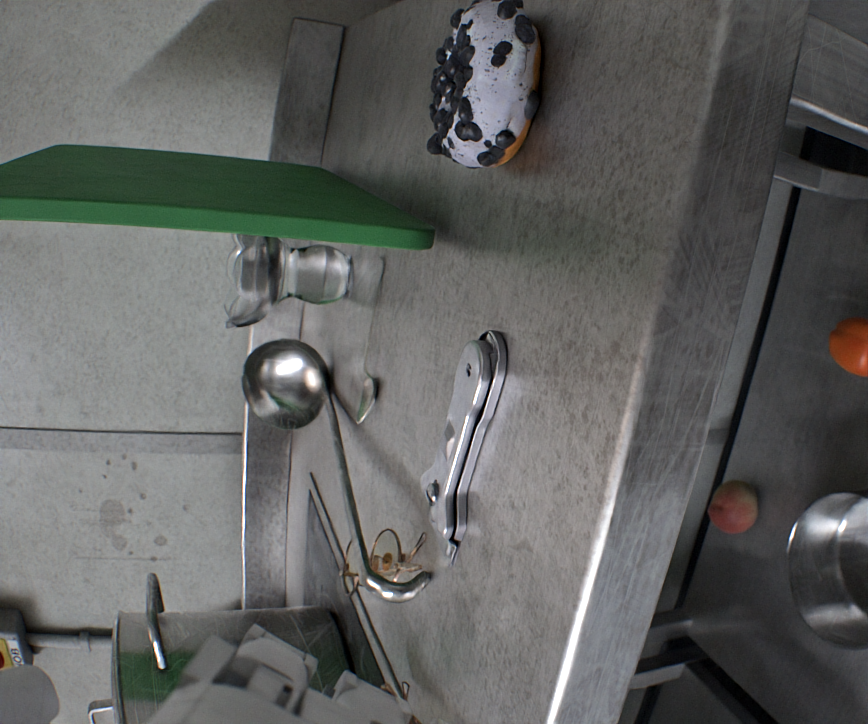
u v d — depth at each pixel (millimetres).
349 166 625
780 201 1153
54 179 325
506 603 316
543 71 303
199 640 523
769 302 1210
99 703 495
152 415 789
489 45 287
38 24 569
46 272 672
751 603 1116
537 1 311
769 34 214
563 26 289
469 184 370
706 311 240
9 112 588
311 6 723
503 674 317
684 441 256
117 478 788
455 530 367
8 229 632
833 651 961
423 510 414
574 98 279
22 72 580
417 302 434
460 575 363
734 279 241
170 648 503
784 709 1030
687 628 1240
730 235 234
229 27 688
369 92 581
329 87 722
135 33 637
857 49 273
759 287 1194
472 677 348
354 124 621
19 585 748
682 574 1357
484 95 290
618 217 249
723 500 1089
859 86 281
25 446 710
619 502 251
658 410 244
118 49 633
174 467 823
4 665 700
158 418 794
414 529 428
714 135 217
